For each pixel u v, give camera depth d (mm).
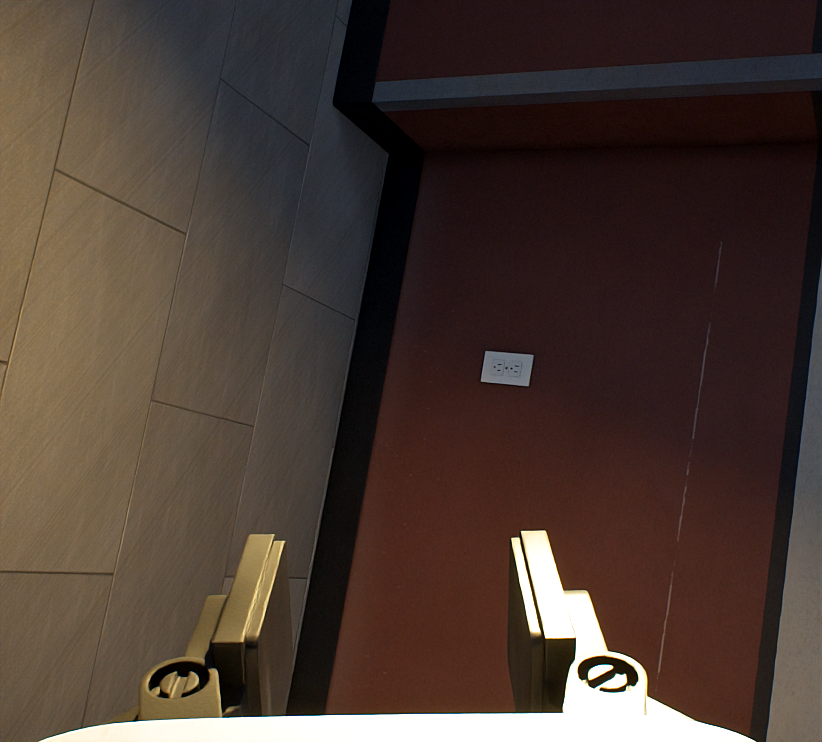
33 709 1492
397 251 2244
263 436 1964
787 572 1732
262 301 1921
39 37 1392
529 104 1916
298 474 2090
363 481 2158
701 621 1780
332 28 2059
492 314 2104
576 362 1994
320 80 2033
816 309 1803
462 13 1976
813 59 1629
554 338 2027
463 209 2192
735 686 1731
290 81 1939
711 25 1726
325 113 2061
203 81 1710
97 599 1593
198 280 1745
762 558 1755
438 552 2045
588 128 1981
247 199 1850
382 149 2286
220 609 176
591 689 143
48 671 1513
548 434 1989
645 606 1831
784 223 1862
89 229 1509
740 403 1829
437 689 1983
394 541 2097
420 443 2118
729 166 1934
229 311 1831
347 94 2062
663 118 1875
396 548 2091
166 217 1657
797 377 1793
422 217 2237
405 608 2052
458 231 2186
